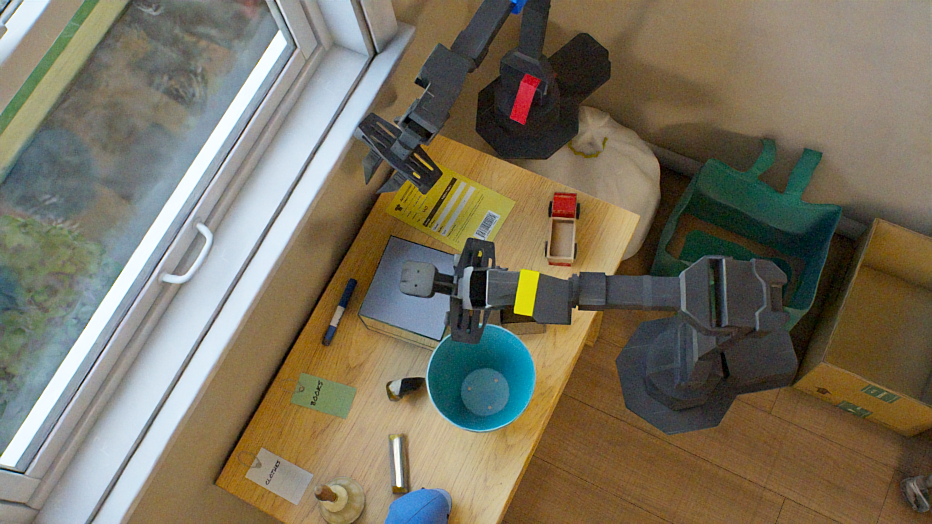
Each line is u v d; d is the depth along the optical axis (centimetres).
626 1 191.9
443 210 166.8
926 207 207.5
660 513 214.4
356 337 159.6
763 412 220.4
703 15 184.0
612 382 227.1
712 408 147.5
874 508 209.8
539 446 223.2
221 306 131.8
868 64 173.8
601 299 110.4
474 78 198.3
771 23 176.5
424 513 136.4
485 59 200.1
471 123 210.1
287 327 158.0
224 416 148.7
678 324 153.3
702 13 183.6
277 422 155.4
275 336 154.7
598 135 197.0
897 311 225.5
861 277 229.7
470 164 169.7
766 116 205.2
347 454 152.1
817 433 217.3
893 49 167.0
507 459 149.0
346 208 160.7
